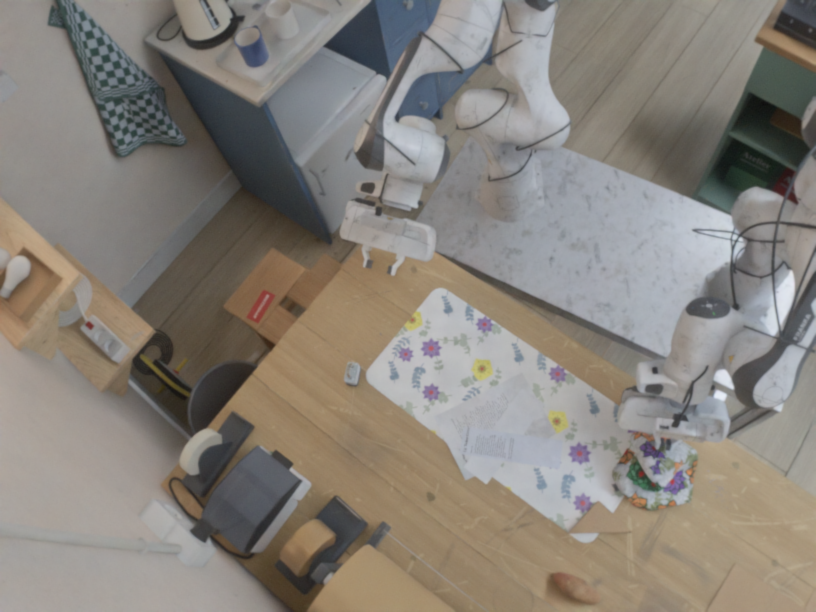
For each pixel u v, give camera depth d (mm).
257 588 1174
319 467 1292
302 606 1185
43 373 1403
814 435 1993
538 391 1296
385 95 1107
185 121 2238
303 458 1303
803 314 855
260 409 1357
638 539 1158
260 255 2543
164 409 2262
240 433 1312
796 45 1529
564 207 1631
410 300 1415
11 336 1398
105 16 1724
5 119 1640
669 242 1555
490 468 1246
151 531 1022
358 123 2211
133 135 2025
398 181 1240
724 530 1141
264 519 1139
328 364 1379
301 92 2206
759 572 1100
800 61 1522
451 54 1073
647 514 1174
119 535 895
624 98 2634
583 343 2232
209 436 1221
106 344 1747
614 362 2190
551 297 1537
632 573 1135
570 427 1258
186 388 2174
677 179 2446
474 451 1262
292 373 1381
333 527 1213
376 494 1256
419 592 938
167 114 2028
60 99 1759
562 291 1540
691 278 1510
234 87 1719
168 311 2496
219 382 2058
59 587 620
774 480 1162
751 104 1978
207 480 1280
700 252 1534
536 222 1624
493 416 1287
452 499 1234
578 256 1571
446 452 1272
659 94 2623
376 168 1157
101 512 922
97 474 1072
